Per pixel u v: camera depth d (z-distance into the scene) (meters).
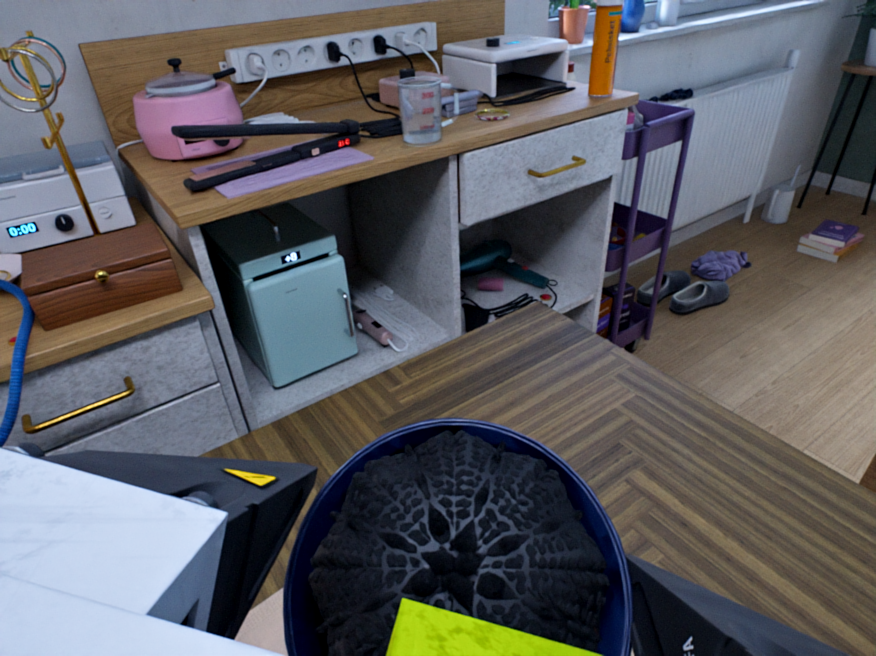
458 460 0.133
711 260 2.211
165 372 0.791
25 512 0.068
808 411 1.585
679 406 0.584
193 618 0.075
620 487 0.503
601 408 0.588
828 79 2.603
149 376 0.780
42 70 0.976
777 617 0.402
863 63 2.406
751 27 2.091
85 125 1.046
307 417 0.600
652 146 1.380
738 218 2.647
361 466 0.150
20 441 0.718
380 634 0.116
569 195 1.397
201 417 0.856
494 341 0.696
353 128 0.936
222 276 1.093
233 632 0.099
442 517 0.124
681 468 0.517
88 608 0.056
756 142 2.274
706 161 2.131
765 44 2.191
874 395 1.624
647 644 0.115
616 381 0.622
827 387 1.662
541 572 0.119
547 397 0.606
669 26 1.856
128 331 0.724
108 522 0.069
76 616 0.055
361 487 0.134
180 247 0.889
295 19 1.120
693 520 0.471
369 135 0.978
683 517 0.474
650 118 1.539
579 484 0.139
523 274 1.479
